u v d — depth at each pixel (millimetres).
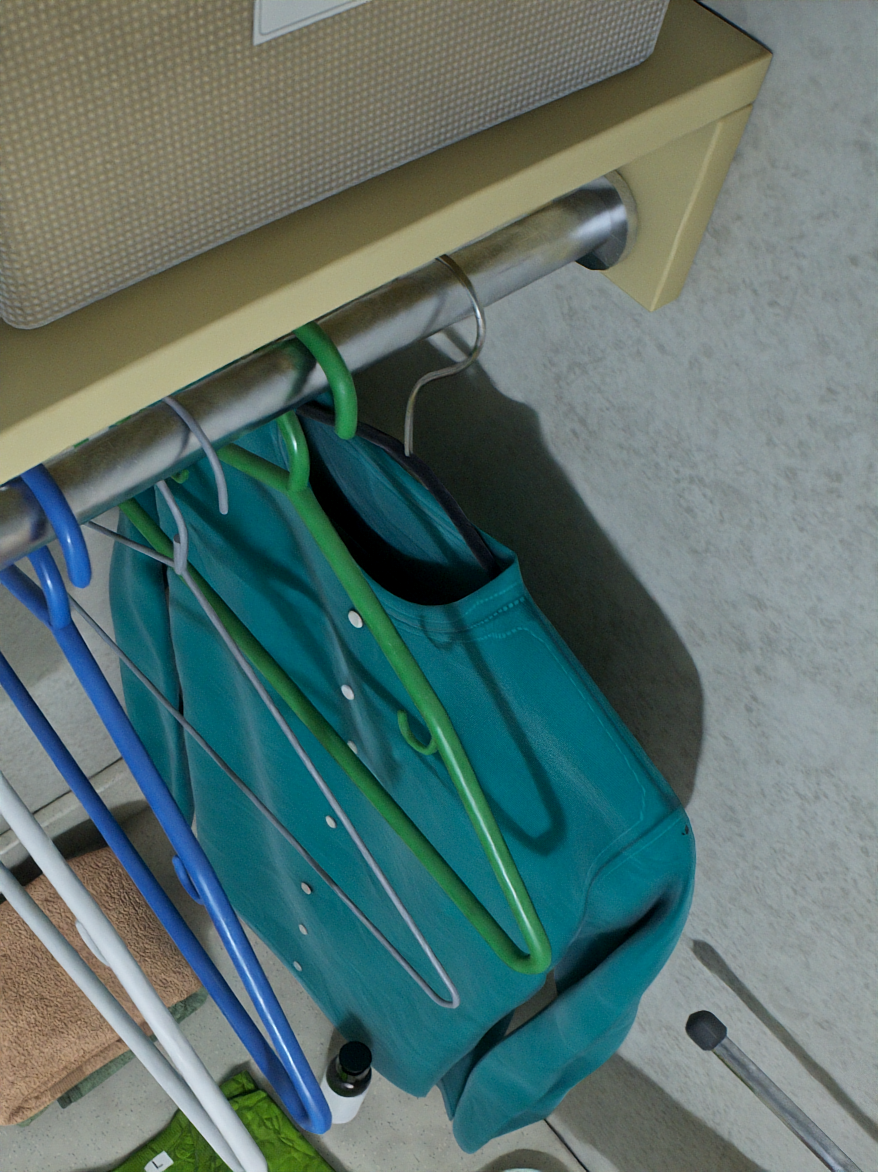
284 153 364
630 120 409
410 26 350
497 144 403
